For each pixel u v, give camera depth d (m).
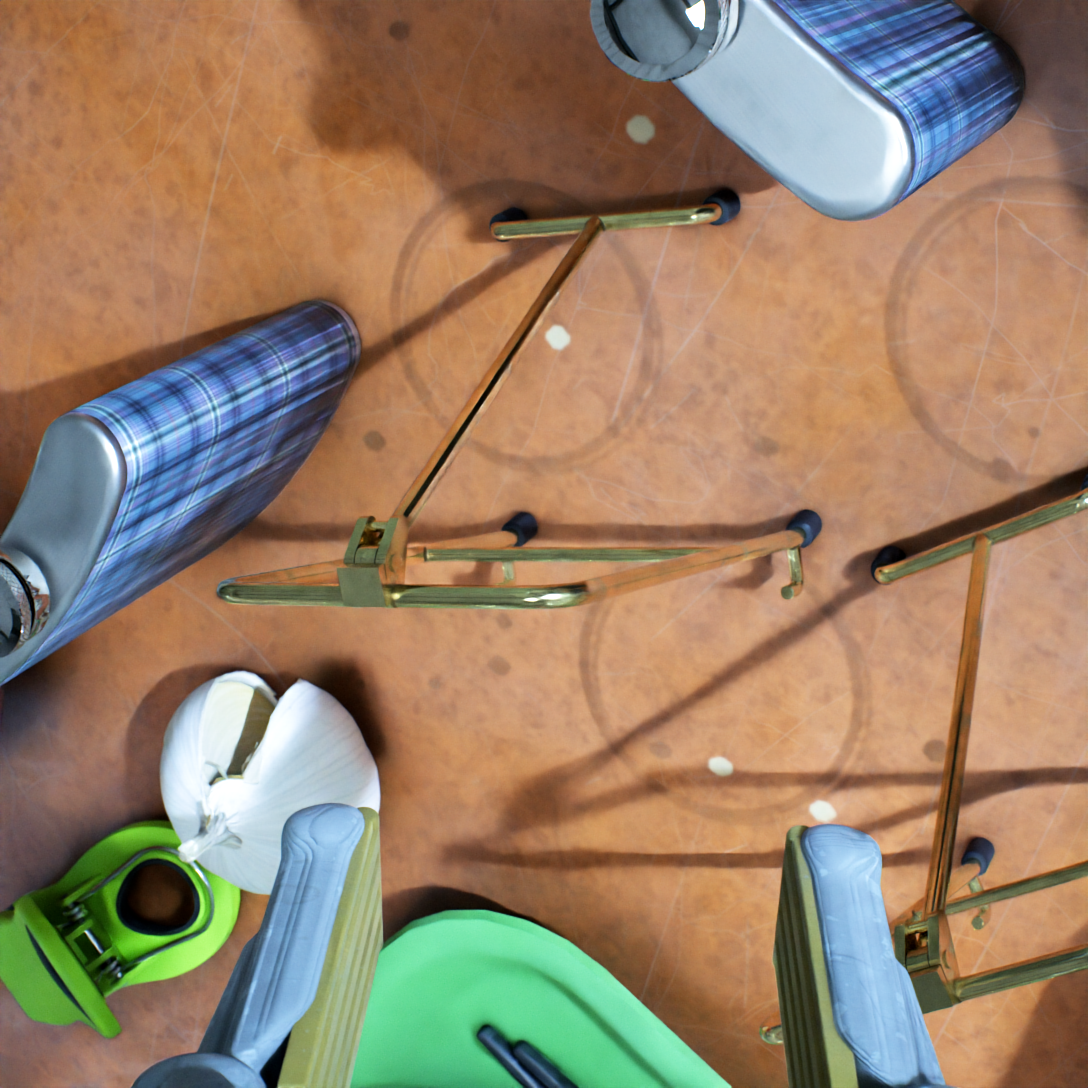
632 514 0.442
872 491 0.414
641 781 0.466
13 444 0.518
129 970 0.543
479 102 0.422
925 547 0.413
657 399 0.429
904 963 0.302
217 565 0.501
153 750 0.535
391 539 0.320
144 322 0.484
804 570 0.427
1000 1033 0.446
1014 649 0.412
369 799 0.480
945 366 0.397
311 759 0.470
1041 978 0.291
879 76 0.292
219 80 0.449
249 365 0.417
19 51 0.472
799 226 0.400
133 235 0.476
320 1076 0.218
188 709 0.483
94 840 0.559
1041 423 0.392
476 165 0.428
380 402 0.461
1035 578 0.404
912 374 0.401
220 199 0.461
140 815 0.546
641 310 0.423
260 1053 0.218
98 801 0.552
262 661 0.505
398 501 0.469
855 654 0.429
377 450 0.466
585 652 0.460
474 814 0.492
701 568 0.358
